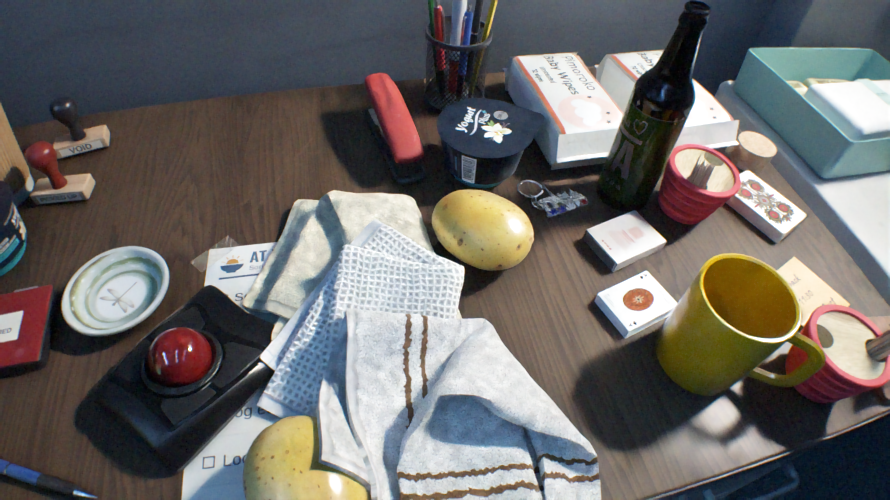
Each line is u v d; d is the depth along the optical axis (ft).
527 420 1.105
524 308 1.483
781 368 1.389
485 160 1.650
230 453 1.164
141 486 1.096
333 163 1.856
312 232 1.504
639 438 1.244
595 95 1.906
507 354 1.239
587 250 1.644
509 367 1.195
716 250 1.676
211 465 1.142
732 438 1.250
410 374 1.204
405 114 1.786
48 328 1.310
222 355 1.239
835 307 1.295
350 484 0.985
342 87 2.184
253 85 2.185
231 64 2.084
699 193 1.571
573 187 1.840
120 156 1.829
